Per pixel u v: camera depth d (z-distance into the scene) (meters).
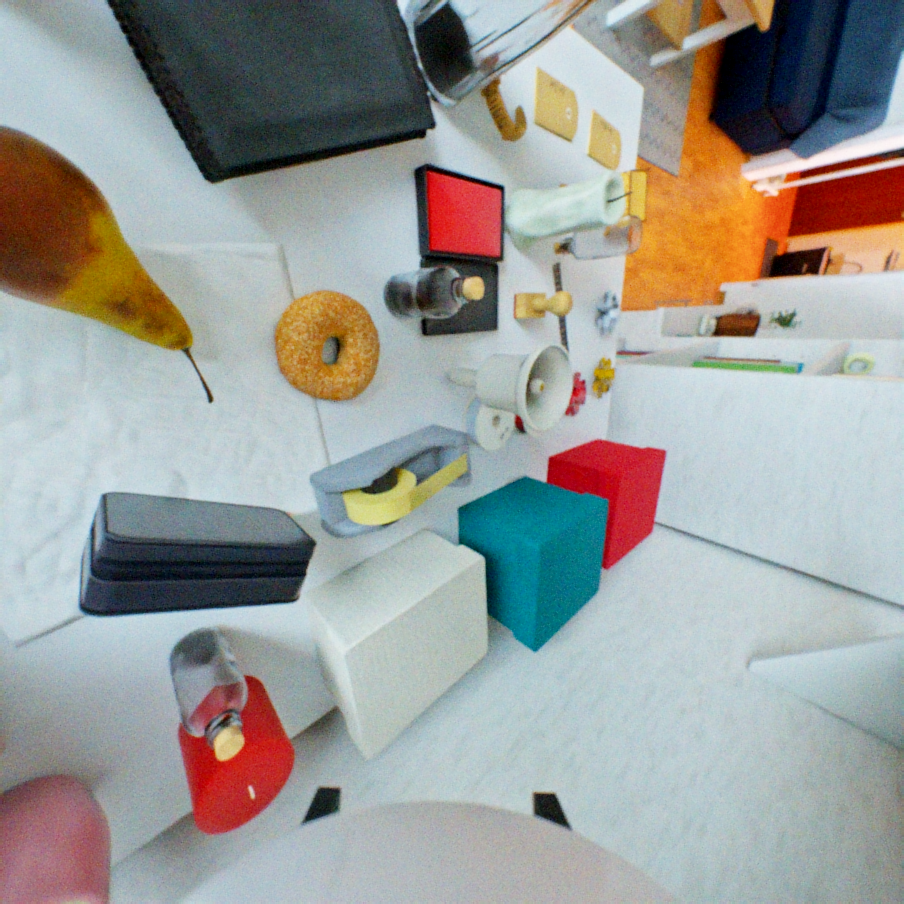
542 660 0.484
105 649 0.263
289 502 0.329
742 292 3.215
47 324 0.213
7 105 0.188
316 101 0.246
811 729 0.394
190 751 0.281
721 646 0.494
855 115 2.353
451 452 0.387
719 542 0.681
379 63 0.269
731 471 0.642
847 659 0.387
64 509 0.234
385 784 0.362
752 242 3.662
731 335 1.852
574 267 0.535
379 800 0.350
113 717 0.275
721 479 0.656
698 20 2.080
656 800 0.342
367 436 0.368
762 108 2.225
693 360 1.122
